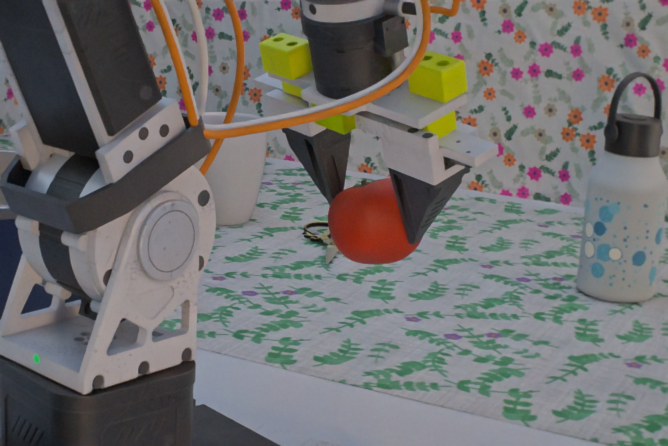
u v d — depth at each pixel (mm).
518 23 1410
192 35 1623
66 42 578
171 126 627
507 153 1448
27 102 638
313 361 924
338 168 853
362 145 1537
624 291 1075
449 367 922
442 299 1075
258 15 1570
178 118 630
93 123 604
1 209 952
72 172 640
